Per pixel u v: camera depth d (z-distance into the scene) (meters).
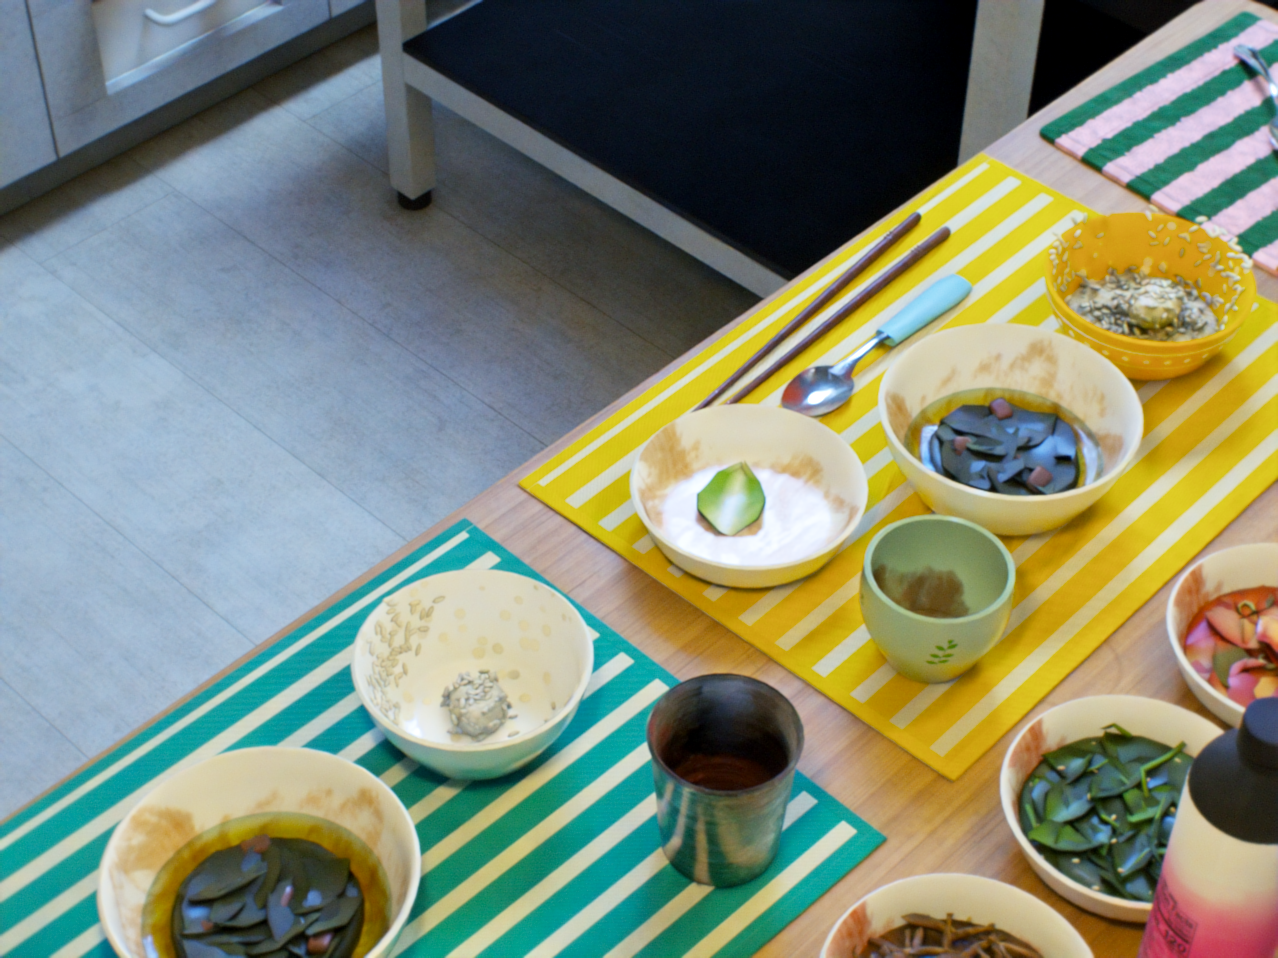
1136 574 1.229
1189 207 1.453
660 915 1.070
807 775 1.132
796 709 1.162
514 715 1.132
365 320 2.515
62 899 1.074
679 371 1.341
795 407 1.316
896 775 1.133
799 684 1.174
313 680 1.171
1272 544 1.199
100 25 2.526
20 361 2.462
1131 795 1.099
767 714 1.074
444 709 1.142
